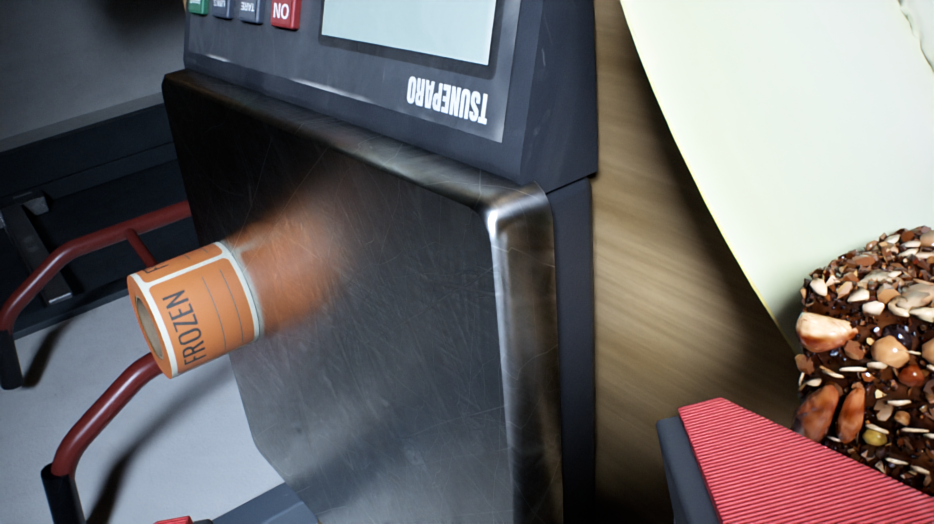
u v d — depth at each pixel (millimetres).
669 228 271
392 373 347
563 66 252
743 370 265
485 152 266
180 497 871
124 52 2341
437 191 266
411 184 277
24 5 2112
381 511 426
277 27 380
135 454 941
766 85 130
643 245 285
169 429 980
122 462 929
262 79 398
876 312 92
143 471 913
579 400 313
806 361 103
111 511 856
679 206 264
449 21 274
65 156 2119
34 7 2131
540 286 265
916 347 90
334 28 336
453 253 270
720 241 255
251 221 431
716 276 261
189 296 460
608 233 298
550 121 256
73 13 2205
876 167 118
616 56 263
